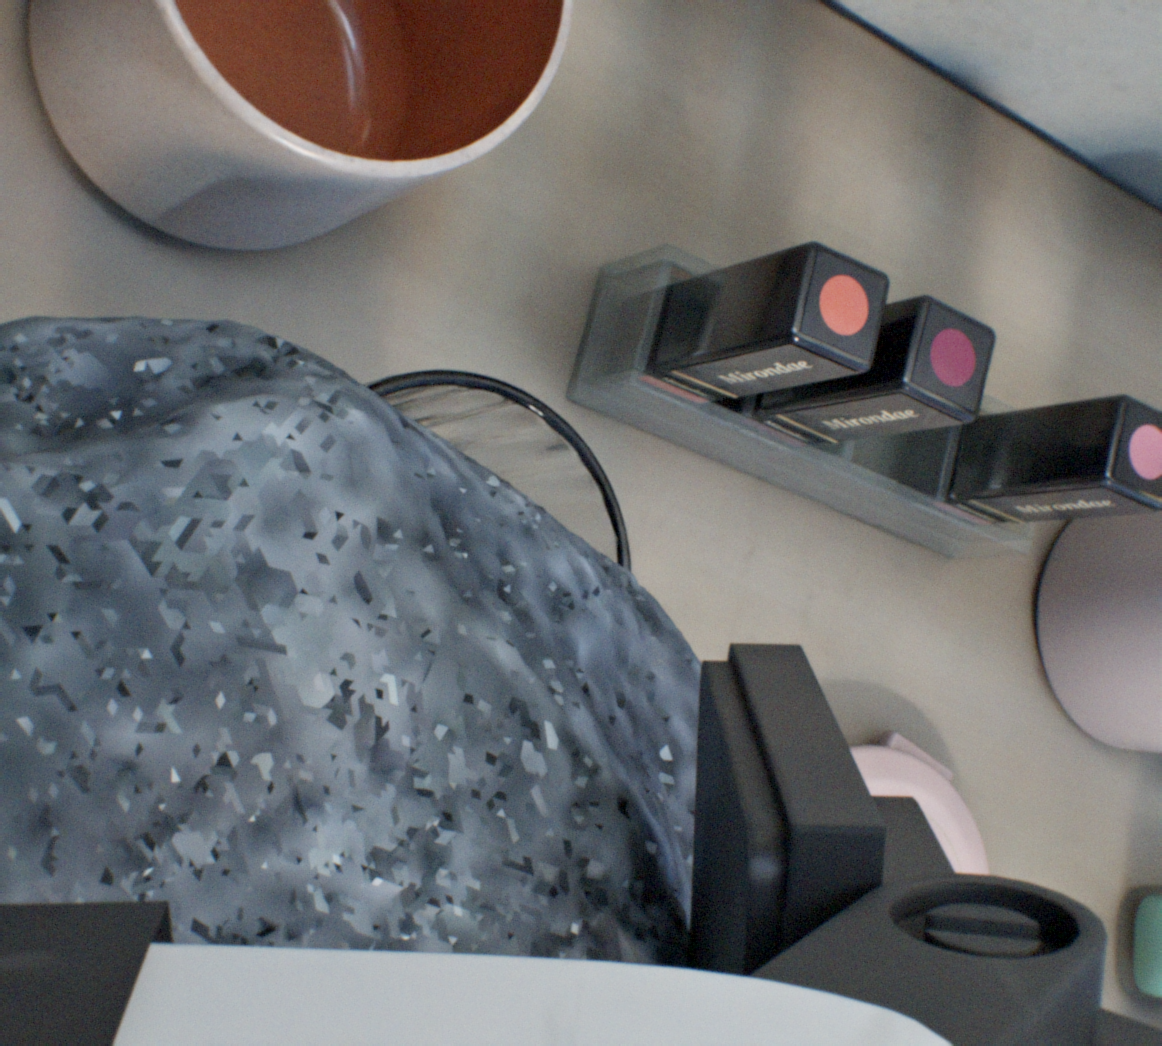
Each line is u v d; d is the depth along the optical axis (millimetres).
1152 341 516
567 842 130
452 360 407
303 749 118
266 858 118
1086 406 411
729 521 442
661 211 437
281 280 388
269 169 317
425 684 123
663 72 439
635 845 137
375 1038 63
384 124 396
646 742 154
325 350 392
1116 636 460
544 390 418
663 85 439
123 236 372
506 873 126
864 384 383
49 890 112
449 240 408
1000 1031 81
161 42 301
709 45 446
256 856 118
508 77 346
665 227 437
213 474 118
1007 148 492
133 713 113
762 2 455
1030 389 492
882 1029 67
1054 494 416
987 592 481
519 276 417
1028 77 481
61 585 113
